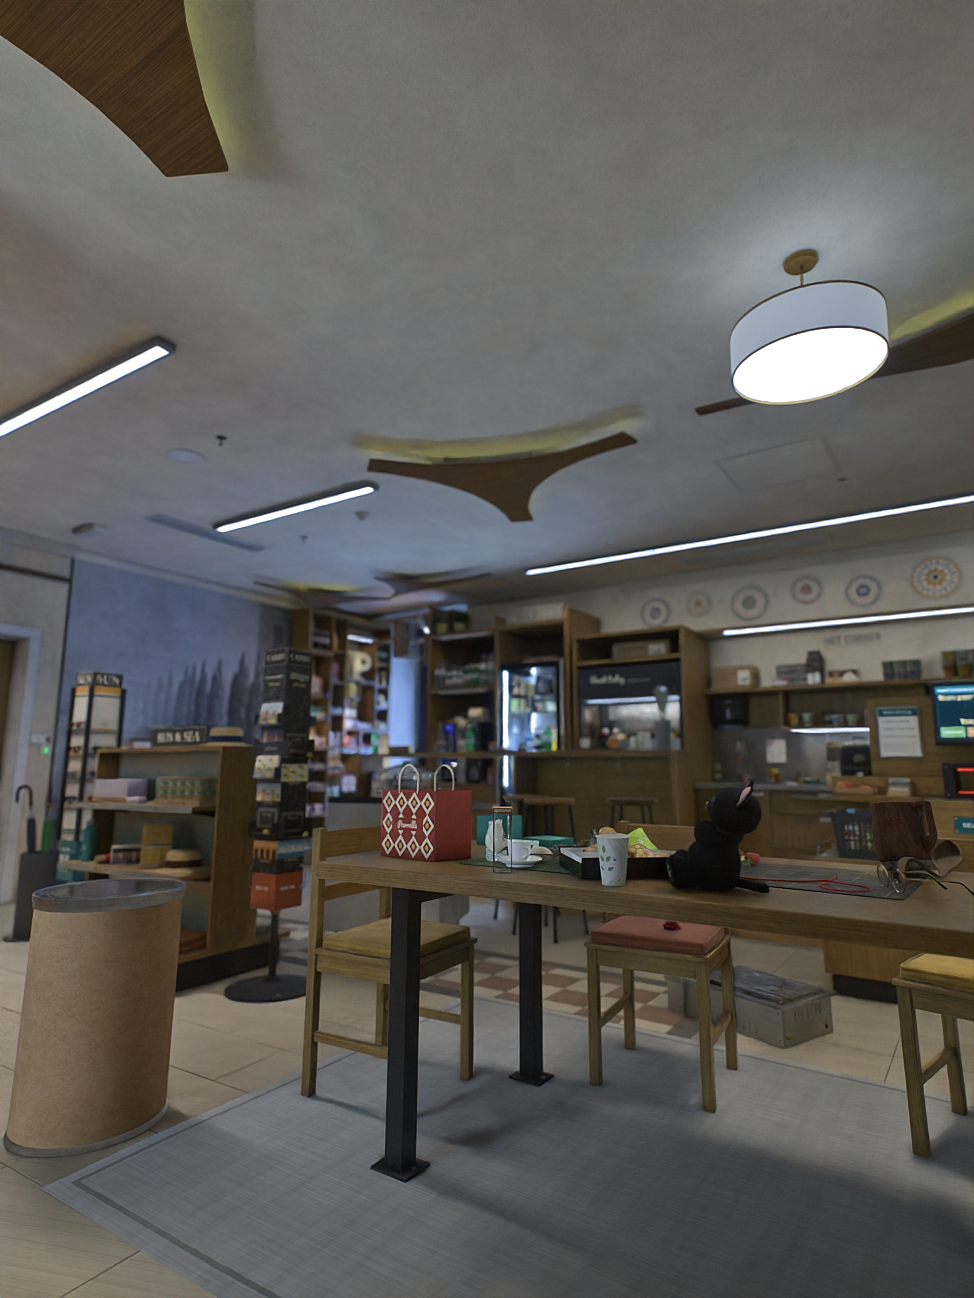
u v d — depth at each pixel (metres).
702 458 4.555
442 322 3.185
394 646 8.816
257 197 2.510
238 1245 1.645
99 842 4.318
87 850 4.133
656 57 2.025
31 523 5.839
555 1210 1.767
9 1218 1.766
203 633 7.455
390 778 4.444
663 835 2.816
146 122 2.125
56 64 1.964
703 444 4.361
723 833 1.656
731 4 1.894
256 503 5.355
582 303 3.054
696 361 3.483
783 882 1.767
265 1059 2.674
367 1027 2.995
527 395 3.795
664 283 2.932
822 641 6.434
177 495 5.213
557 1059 2.660
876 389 3.746
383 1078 2.496
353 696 8.774
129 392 3.801
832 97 2.148
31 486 5.077
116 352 3.441
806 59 2.036
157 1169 1.949
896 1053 2.783
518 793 5.657
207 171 2.289
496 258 2.791
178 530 5.938
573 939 4.541
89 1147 2.051
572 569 7.071
